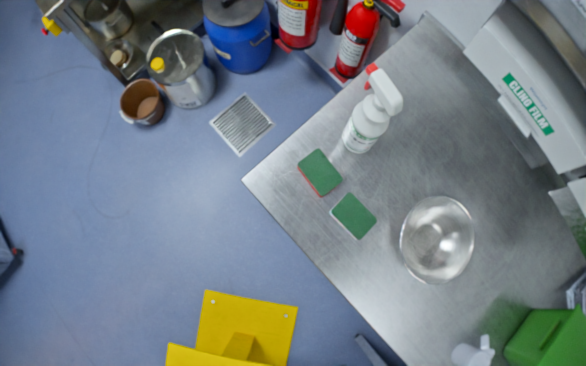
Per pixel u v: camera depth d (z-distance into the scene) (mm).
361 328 1553
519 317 688
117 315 1655
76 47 2006
